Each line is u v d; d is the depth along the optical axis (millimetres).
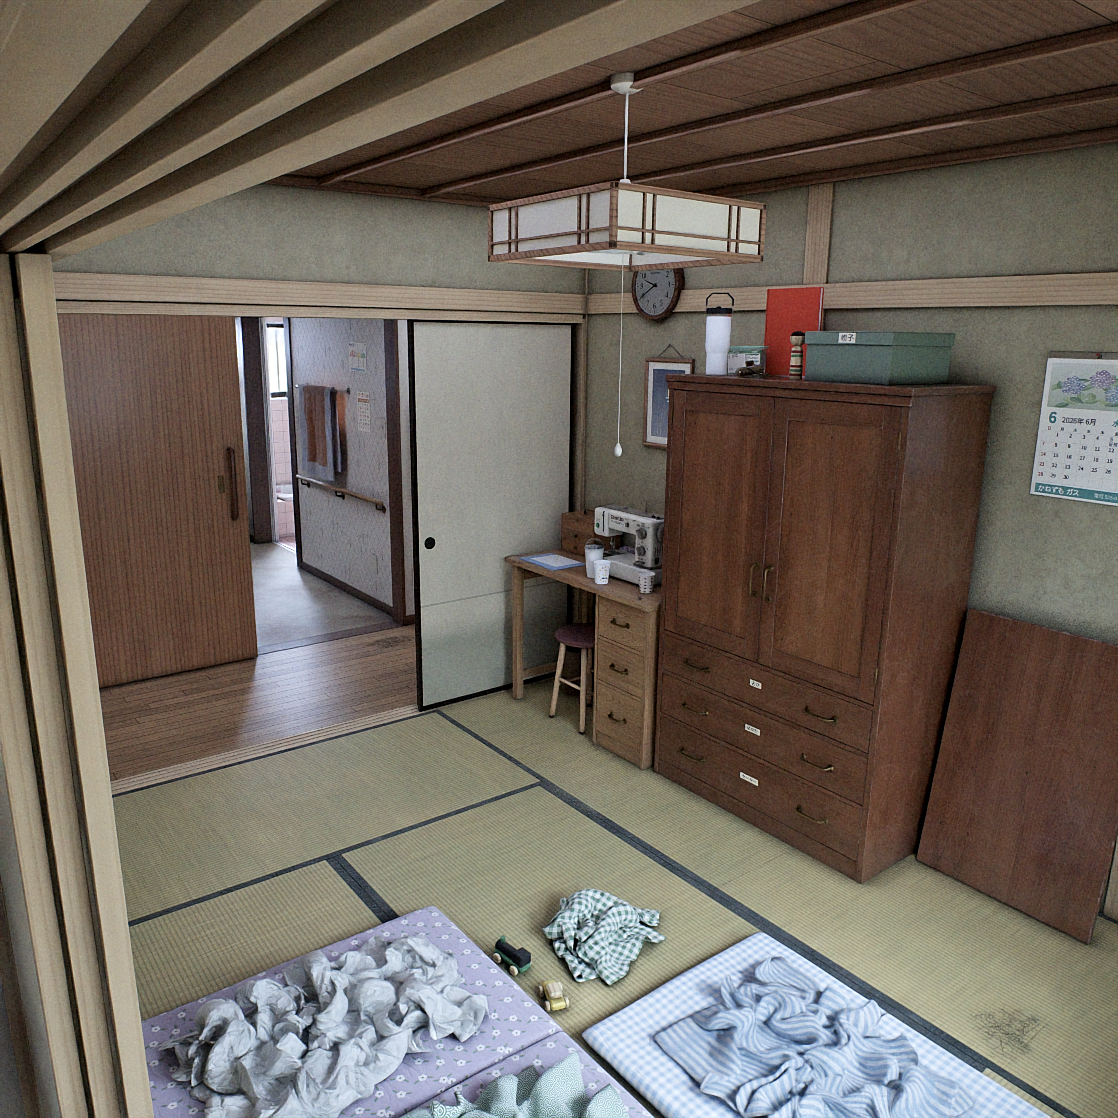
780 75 2079
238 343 7451
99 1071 1044
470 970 2441
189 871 3001
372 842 3195
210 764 3759
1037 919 2781
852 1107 1984
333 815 3372
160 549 4588
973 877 2945
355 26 242
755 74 2075
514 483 4398
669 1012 2328
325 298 3614
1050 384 2738
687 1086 2083
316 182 3488
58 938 999
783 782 3186
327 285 3608
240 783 3603
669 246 1980
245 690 4553
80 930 1000
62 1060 1027
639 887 2949
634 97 2292
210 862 3055
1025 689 2830
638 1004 2356
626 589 3803
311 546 6750
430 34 231
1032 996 2454
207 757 3821
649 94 2262
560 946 2610
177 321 4425
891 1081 2025
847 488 2821
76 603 917
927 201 2975
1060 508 2769
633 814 3406
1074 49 1749
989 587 2986
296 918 2767
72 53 246
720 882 2980
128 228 652
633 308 4143
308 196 3510
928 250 2996
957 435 2792
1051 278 2681
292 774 3685
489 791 3568
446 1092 2039
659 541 3807
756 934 2637
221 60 253
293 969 2388
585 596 4637
